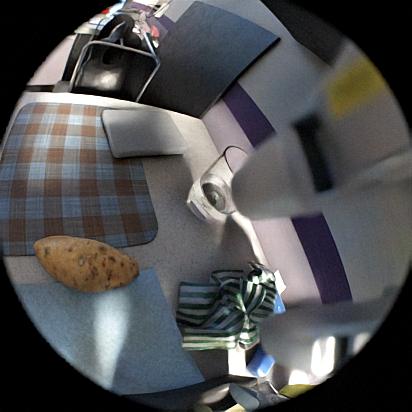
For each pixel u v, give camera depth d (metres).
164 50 0.630
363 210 0.227
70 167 0.202
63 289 0.134
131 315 0.167
